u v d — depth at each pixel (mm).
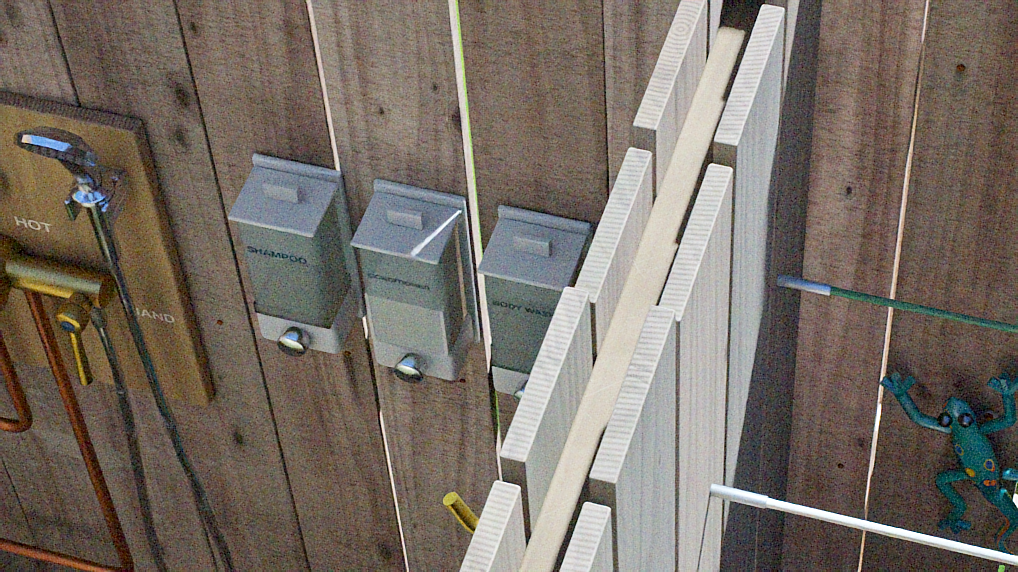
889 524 2368
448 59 2016
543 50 1972
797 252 2012
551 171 2095
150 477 2782
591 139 2043
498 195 2147
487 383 2395
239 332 2468
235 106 2165
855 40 1845
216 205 2298
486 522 1369
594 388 1510
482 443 2489
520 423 1398
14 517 2985
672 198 1610
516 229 2141
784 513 2393
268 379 2525
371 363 2445
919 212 1982
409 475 2589
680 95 1622
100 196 2230
